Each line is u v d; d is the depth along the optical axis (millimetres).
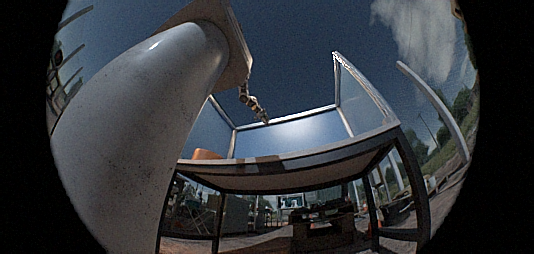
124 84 72
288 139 1383
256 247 949
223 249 729
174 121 119
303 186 902
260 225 2803
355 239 559
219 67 253
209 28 237
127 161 55
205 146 1166
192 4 229
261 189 993
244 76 361
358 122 897
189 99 149
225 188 1106
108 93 56
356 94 849
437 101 617
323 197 4418
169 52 130
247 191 1029
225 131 1576
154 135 89
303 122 1473
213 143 1295
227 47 292
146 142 78
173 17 244
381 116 540
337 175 745
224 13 250
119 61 77
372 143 397
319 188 835
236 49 309
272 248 920
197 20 245
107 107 52
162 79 111
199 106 185
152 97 95
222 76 363
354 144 437
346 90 1047
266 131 1586
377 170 1819
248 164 568
